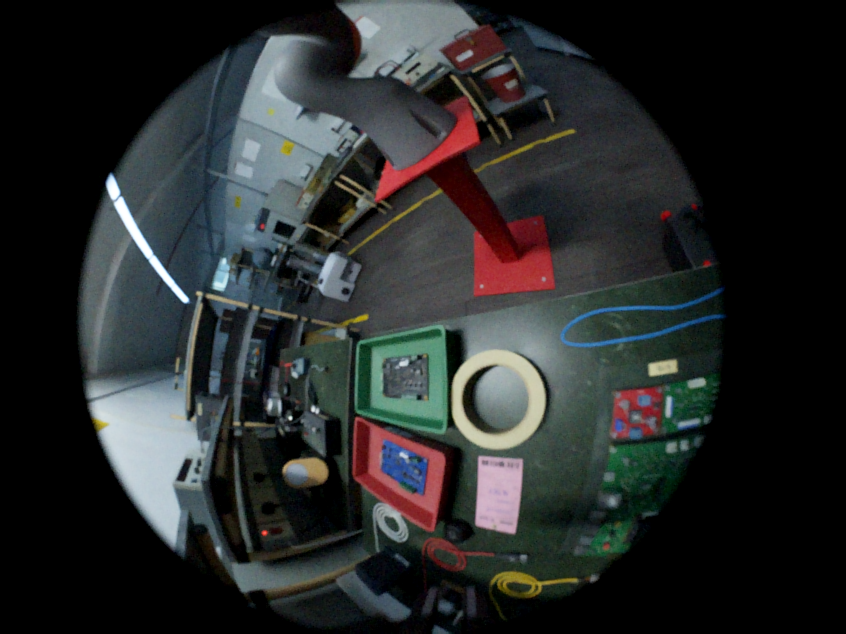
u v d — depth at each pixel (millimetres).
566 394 144
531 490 133
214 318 1395
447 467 193
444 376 216
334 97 222
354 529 322
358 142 1102
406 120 293
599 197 558
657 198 295
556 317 168
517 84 515
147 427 378
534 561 81
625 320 111
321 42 98
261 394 1654
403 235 1661
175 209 1403
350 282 2037
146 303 1308
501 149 1035
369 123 304
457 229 1231
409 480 241
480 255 1053
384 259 1792
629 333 106
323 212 2648
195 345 874
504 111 726
